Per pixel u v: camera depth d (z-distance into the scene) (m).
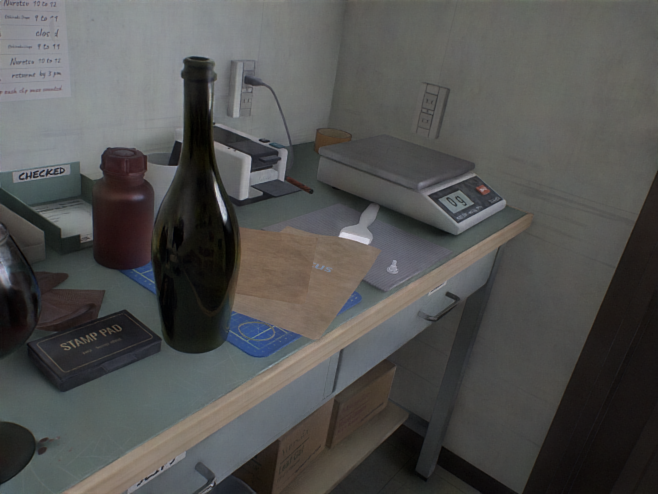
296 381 0.741
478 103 1.297
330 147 1.172
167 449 0.522
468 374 1.496
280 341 0.674
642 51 1.079
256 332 0.683
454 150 1.362
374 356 0.922
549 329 1.329
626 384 1.307
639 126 1.113
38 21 0.878
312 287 0.801
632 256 1.167
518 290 1.352
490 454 1.517
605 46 1.114
